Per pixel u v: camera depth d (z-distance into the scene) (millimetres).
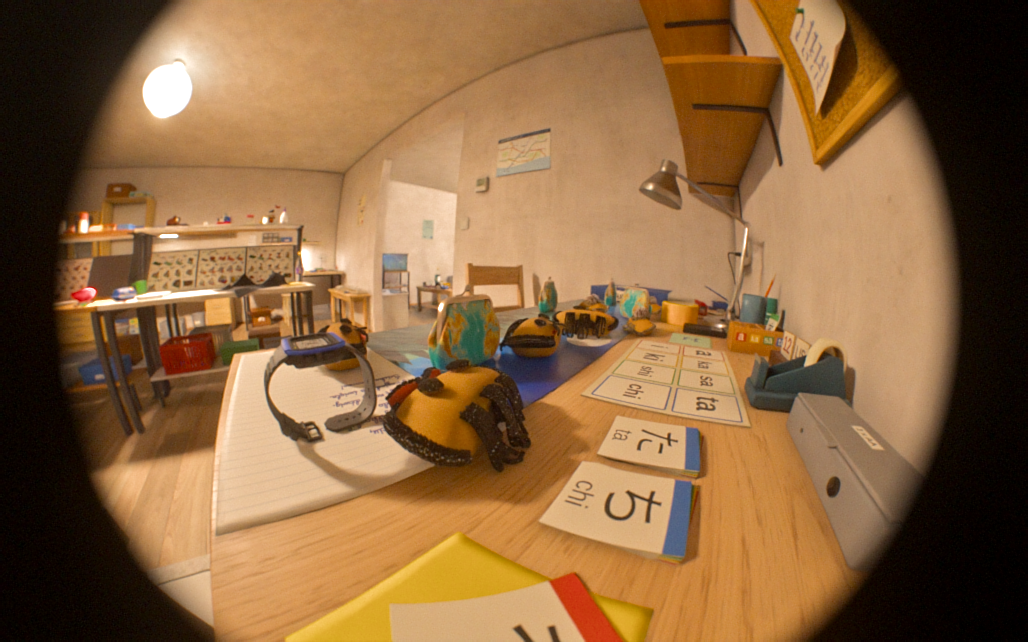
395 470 122
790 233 291
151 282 541
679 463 115
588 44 1137
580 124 1312
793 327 276
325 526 67
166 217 1296
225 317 2122
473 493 114
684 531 65
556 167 1451
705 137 484
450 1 807
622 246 1273
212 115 936
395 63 1378
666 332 493
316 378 216
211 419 712
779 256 361
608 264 1331
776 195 338
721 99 306
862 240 88
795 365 148
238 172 2201
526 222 1617
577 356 349
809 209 202
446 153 3607
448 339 263
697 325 504
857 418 50
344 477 103
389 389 226
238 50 521
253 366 200
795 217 259
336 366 234
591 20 927
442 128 2193
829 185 134
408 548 70
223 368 966
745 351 317
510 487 120
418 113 2319
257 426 114
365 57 1200
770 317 316
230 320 2193
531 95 1481
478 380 174
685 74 284
